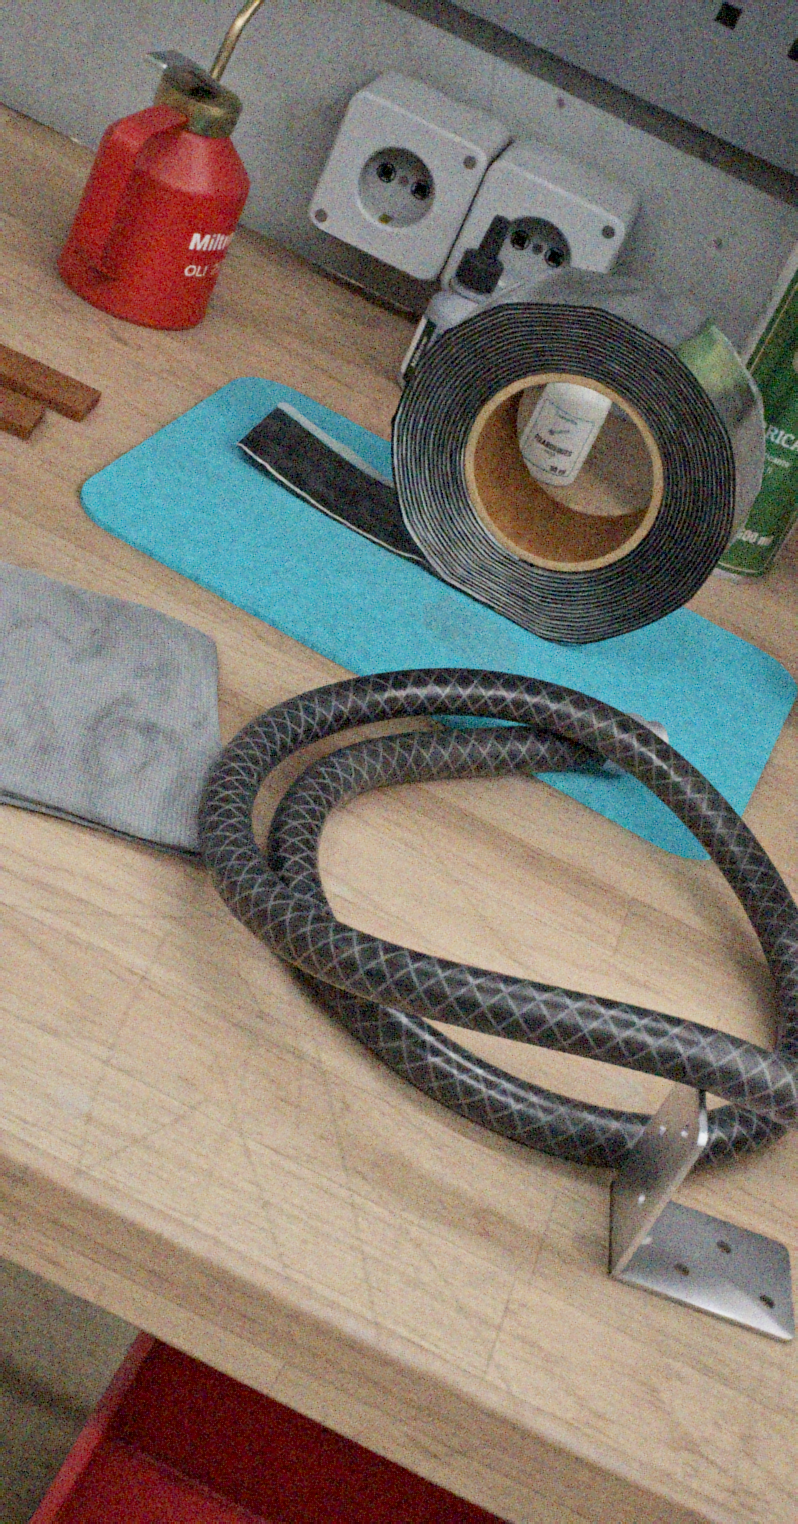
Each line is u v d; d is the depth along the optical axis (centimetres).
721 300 112.1
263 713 77.0
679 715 92.5
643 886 81.5
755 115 105.3
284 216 116.1
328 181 109.0
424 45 110.1
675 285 112.4
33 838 69.9
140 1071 63.4
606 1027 61.3
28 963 65.2
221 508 91.2
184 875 71.4
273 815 75.9
